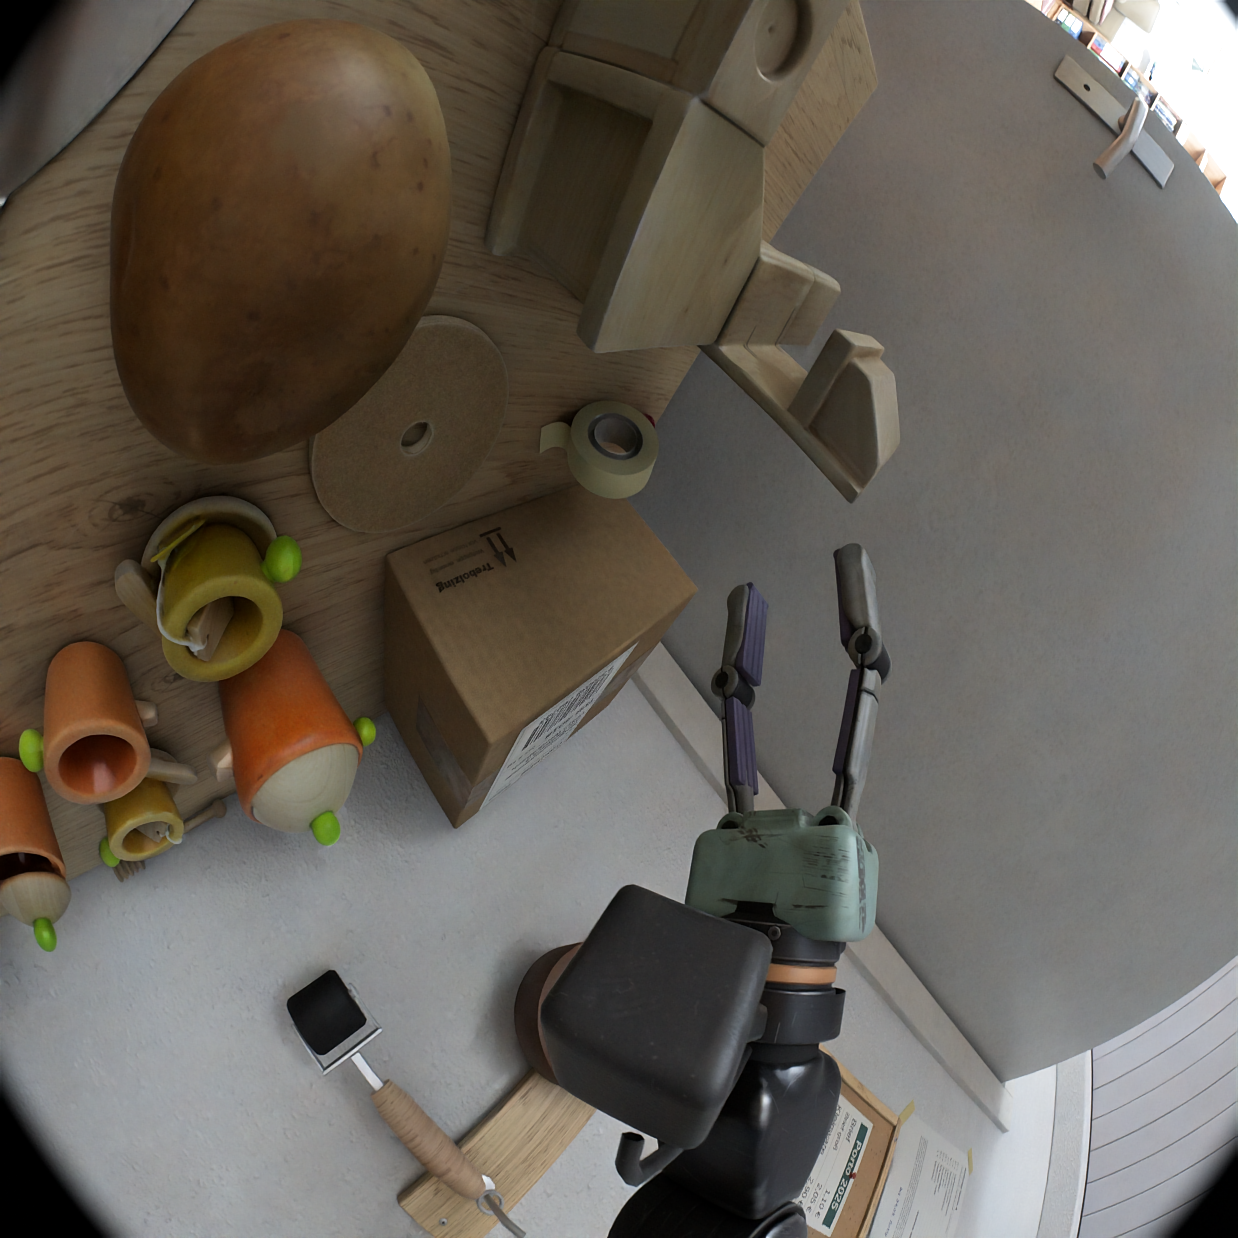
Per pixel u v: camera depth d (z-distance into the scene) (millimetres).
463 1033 238
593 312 118
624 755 489
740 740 151
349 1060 178
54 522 54
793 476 463
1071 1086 376
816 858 101
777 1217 52
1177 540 210
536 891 345
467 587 237
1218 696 179
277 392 66
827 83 166
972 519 358
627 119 95
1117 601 269
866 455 149
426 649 216
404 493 195
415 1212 116
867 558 151
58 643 67
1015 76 177
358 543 200
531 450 261
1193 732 206
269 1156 91
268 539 139
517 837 367
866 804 493
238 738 142
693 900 118
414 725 283
